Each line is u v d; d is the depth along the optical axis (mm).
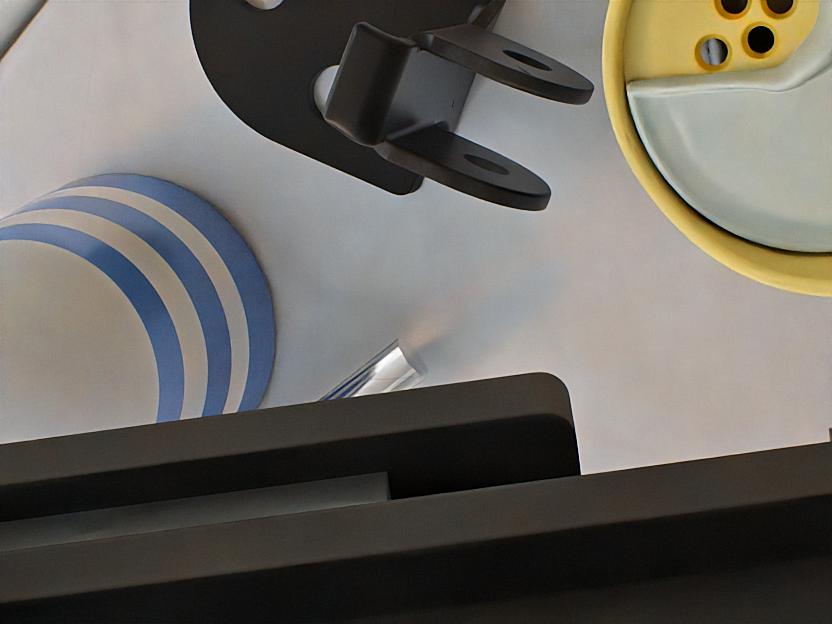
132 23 458
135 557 137
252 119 452
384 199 453
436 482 150
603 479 138
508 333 452
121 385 404
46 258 409
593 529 133
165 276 424
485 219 449
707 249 339
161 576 135
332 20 445
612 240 444
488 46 400
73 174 467
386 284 456
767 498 133
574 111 441
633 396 448
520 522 134
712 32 340
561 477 150
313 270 459
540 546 133
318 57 447
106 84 462
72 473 151
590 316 447
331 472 150
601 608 132
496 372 454
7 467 153
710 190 343
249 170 458
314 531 137
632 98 342
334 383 462
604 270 445
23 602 134
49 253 411
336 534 137
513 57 406
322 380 462
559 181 444
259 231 460
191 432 154
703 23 340
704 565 134
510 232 448
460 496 139
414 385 438
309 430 152
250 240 461
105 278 411
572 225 445
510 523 135
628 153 342
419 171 394
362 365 460
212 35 451
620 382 448
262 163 457
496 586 134
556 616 131
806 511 132
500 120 445
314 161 455
